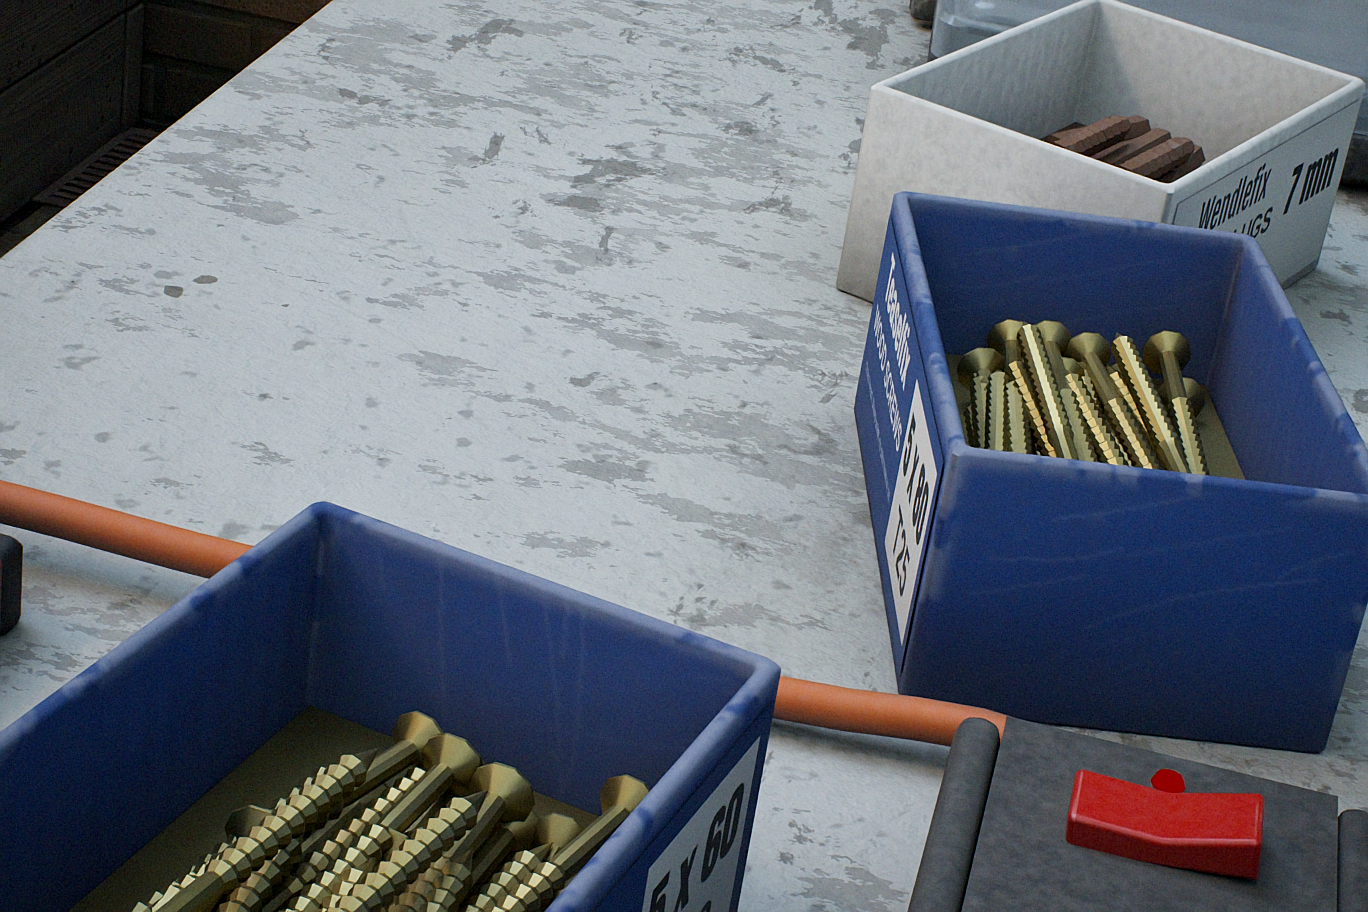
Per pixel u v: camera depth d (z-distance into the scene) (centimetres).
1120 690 45.2
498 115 68.1
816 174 67.5
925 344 47.1
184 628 35.6
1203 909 35.1
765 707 36.2
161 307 55.2
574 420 53.3
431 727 37.6
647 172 66.0
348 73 69.3
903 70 76.0
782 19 78.7
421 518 48.8
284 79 68.2
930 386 46.0
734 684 36.6
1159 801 36.5
